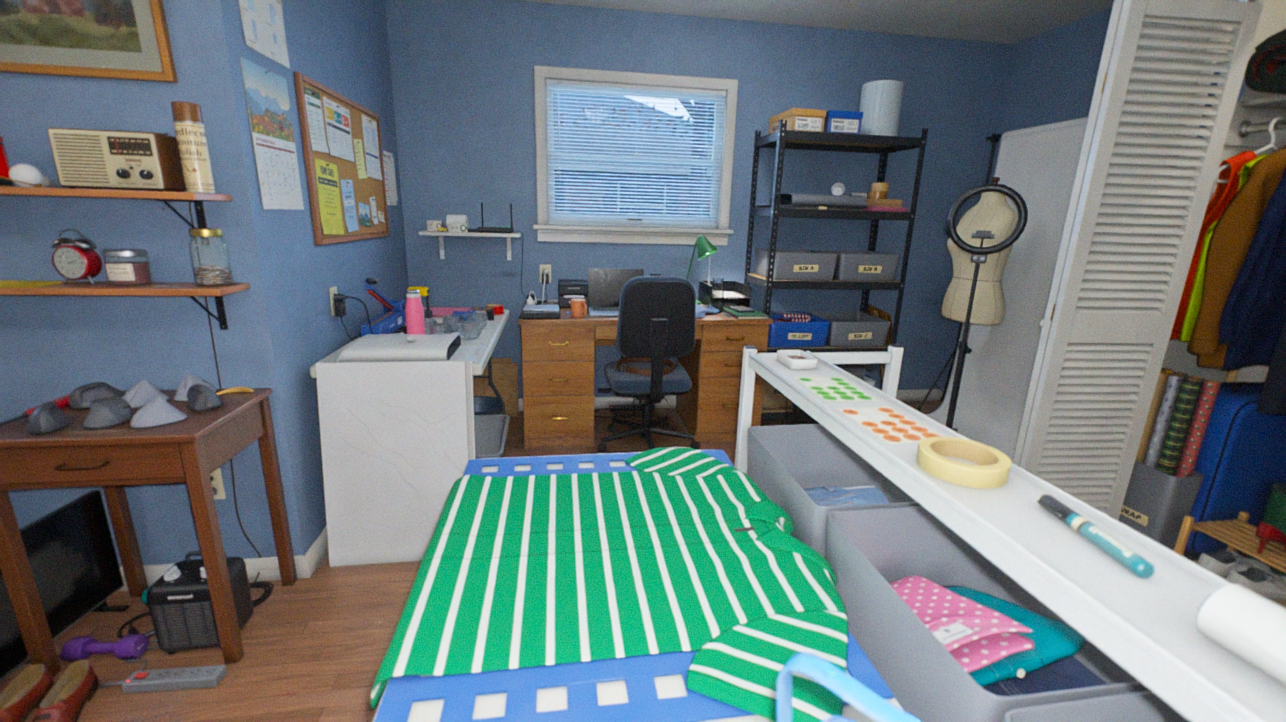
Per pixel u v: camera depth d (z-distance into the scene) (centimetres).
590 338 293.3
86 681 144.5
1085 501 215.5
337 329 226.2
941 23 320.8
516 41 309.6
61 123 151.3
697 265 359.1
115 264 151.0
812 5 299.6
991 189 234.1
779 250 360.7
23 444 133.2
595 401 371.2
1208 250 196.5
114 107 152.2
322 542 206.4
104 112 152.2
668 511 103.6
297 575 194.7
